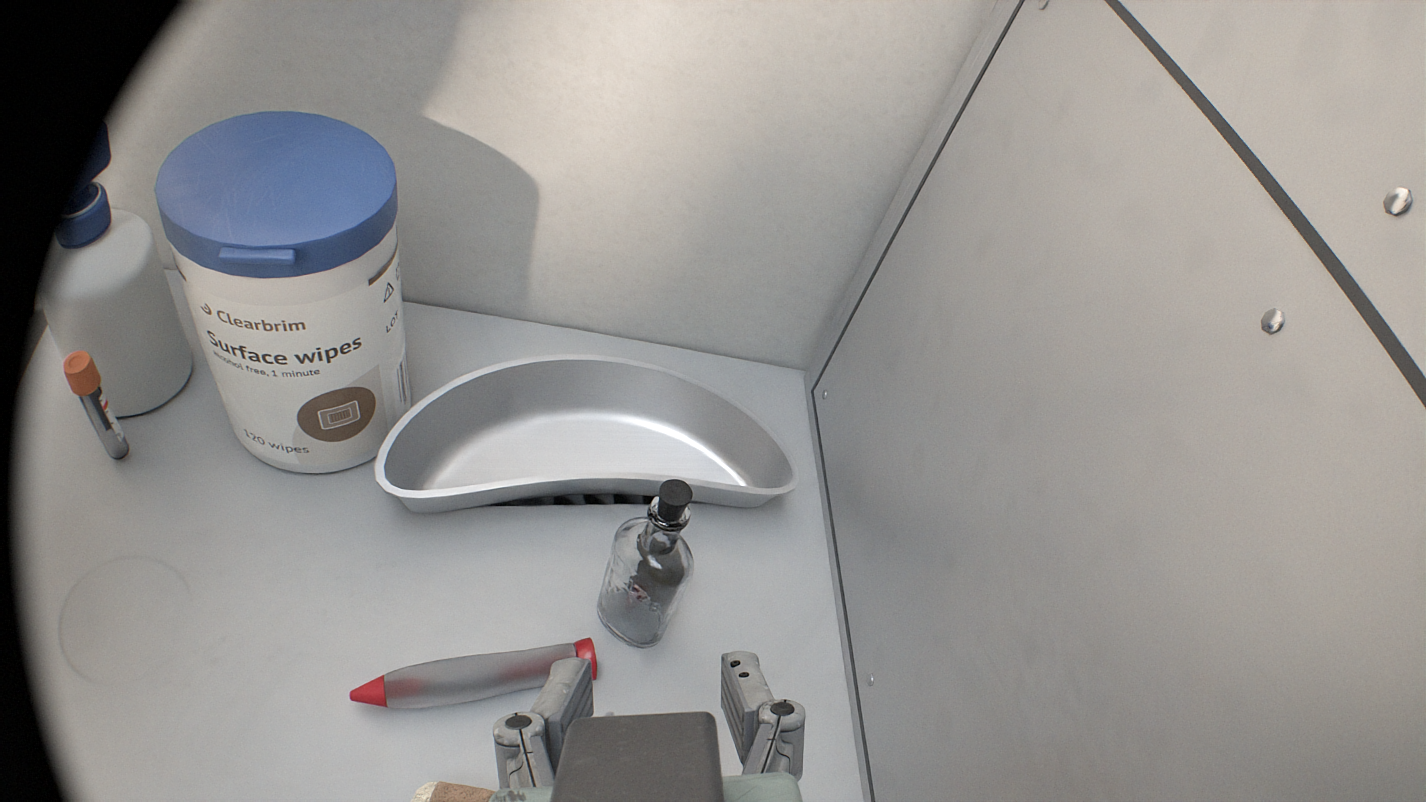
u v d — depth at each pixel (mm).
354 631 363
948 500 366
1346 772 171
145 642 315
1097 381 274
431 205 436
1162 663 232
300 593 361
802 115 425
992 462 334
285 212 283
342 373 349
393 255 340
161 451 366
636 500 473
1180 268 241
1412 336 167
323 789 318
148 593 327
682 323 551
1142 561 245
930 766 356
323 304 310
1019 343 324
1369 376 177
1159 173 252
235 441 388
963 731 333
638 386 493
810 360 603
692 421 510
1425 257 164
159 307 343
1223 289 223
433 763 344
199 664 322
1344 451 182
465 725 360
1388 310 173
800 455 552
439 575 397
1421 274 165
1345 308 184
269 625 346
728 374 571
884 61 403
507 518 432
